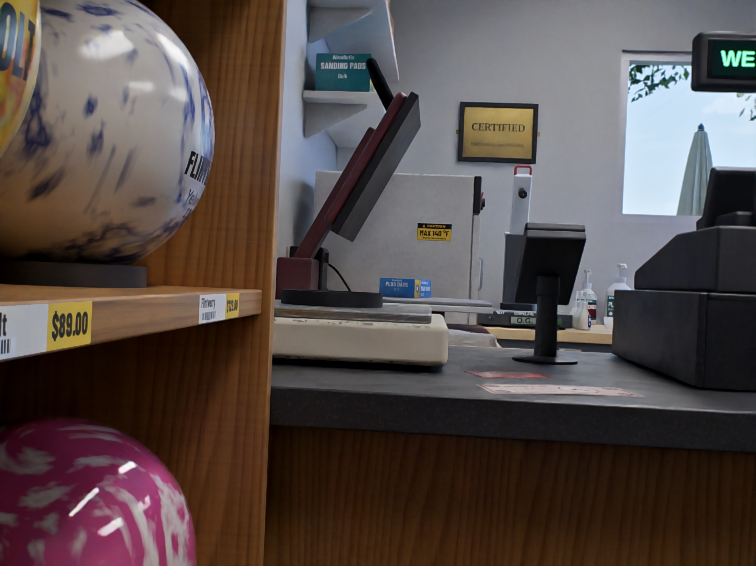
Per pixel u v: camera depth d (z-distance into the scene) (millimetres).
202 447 738
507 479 802
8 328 293
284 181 2248
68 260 552
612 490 794
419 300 1910
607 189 3533
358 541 813
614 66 3531
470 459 804
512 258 3257
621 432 735
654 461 791
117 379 744
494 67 3569
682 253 1017
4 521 508
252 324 734
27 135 493
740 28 3492
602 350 2872
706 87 913
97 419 745
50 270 538
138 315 424
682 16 3509
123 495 549
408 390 769
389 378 856
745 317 867
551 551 799
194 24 738
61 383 747
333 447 814
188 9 738
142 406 742
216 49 737
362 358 923
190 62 579
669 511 790
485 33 3572
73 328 347
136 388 742
